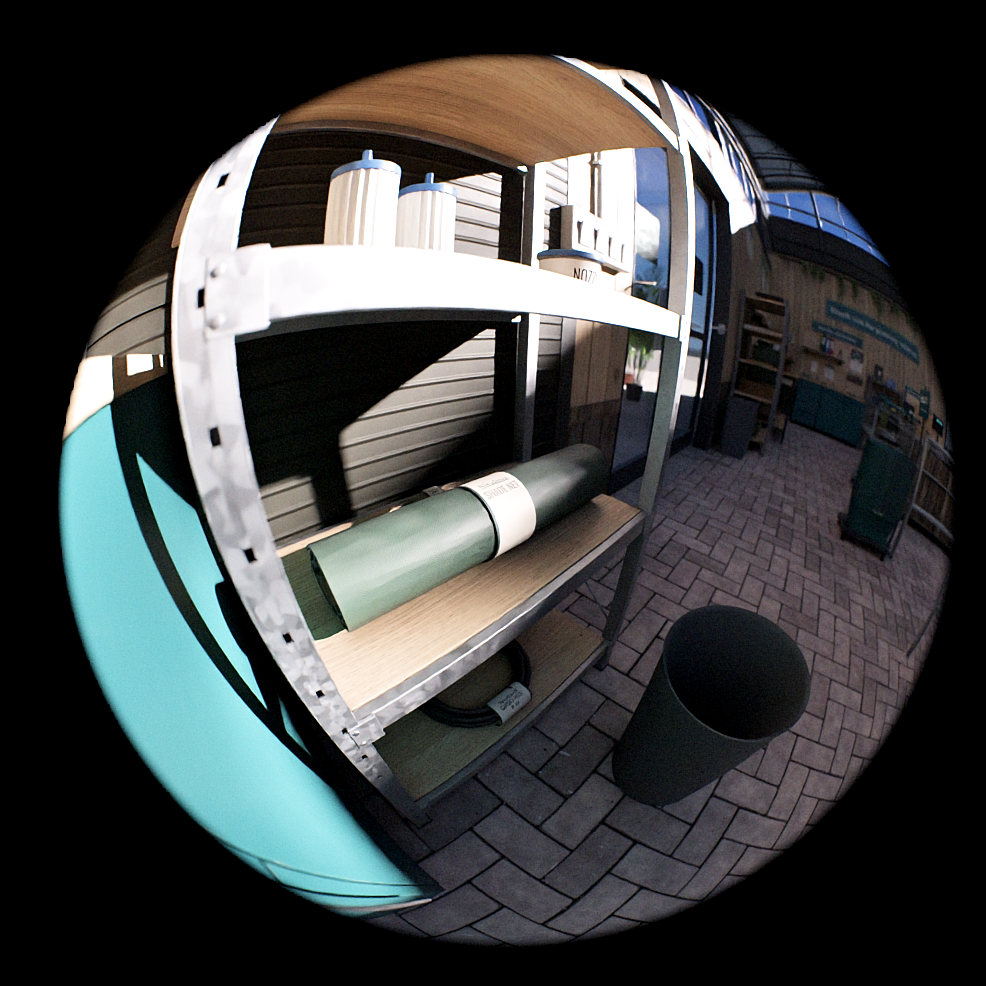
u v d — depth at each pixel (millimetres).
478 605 464
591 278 456
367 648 383
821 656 877
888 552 1285
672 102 266
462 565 464
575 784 647
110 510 96
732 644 616
